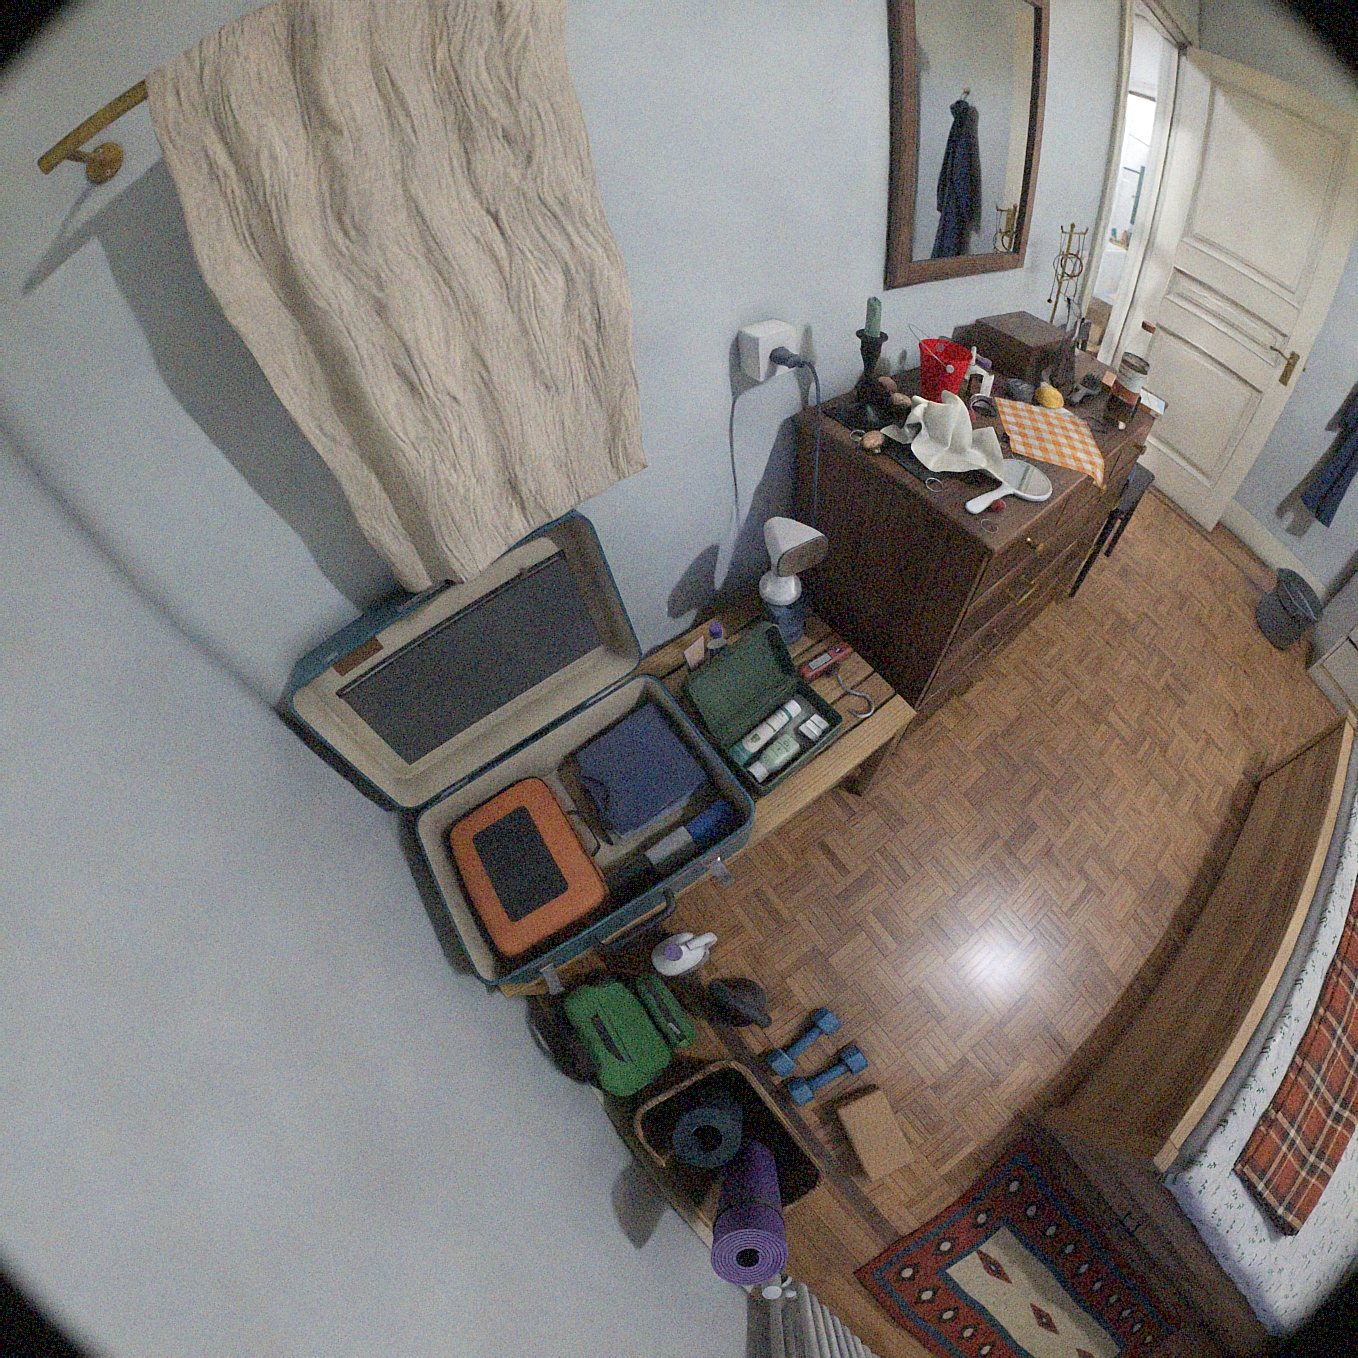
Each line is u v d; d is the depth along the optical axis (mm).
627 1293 418
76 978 171
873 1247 728
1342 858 521
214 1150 187
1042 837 1247
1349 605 1052
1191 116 596
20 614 238
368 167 257
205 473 453
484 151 308
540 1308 297
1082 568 1560
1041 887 1174
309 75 166
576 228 409
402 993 620
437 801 915
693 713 1102
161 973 260
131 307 267
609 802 938
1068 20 353
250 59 125
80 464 321
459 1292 251
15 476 241
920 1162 845
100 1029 166
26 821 188
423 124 261
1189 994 739
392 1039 521
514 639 905
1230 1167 298
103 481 356
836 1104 959
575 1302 341
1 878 142
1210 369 1327
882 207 689
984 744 1430
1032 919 1133
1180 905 1022
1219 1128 365
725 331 758
